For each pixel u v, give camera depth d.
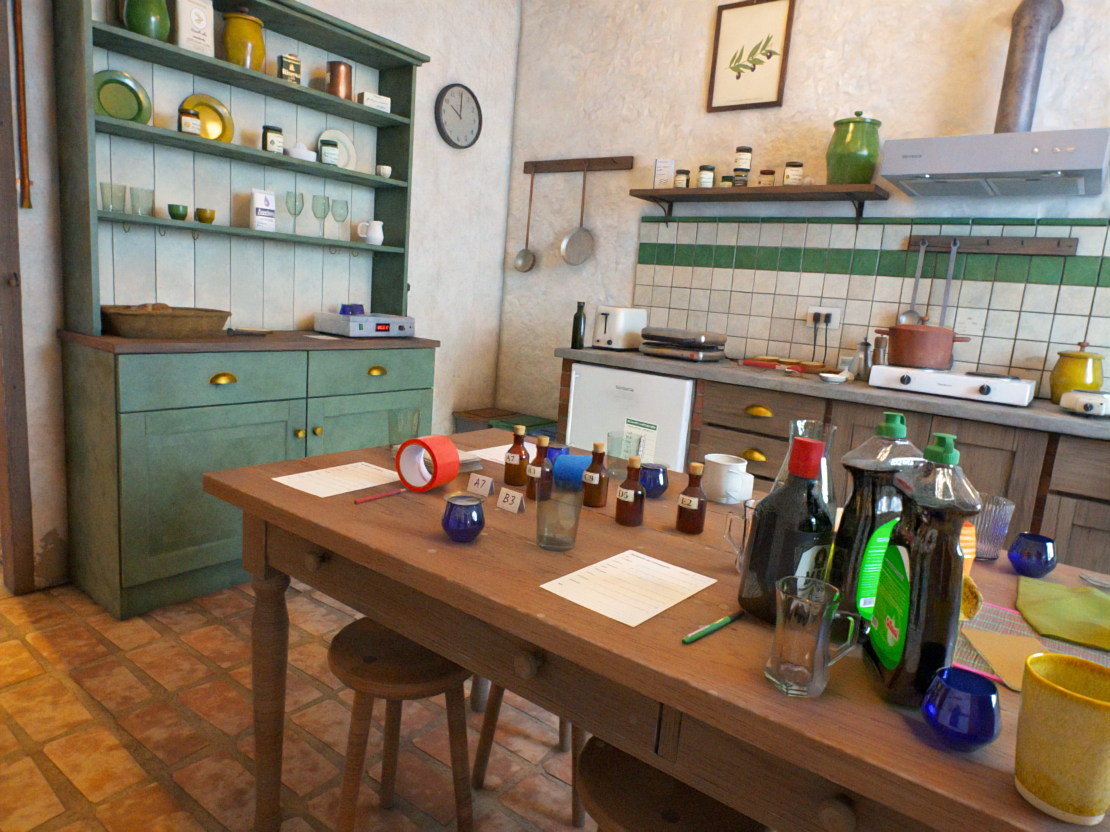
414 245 3.460
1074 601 0.972
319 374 2.651
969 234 2.616
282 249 2.896
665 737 0.812
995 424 2.112
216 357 2.328
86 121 2.099
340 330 2.841
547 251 3.801
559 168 3.682
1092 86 2.374
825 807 0.670
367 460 1.484
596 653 0.789
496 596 0.884
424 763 1.704
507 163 3.882
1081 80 2.390
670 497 1.391
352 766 1.275
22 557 2.356
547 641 0.831
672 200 3.269
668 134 3.318
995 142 2.166
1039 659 0.604
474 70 3.581
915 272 2.732
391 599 1.085
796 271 3.009
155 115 2.441
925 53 2.659
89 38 2.069
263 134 2.604
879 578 0.772
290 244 2.921
